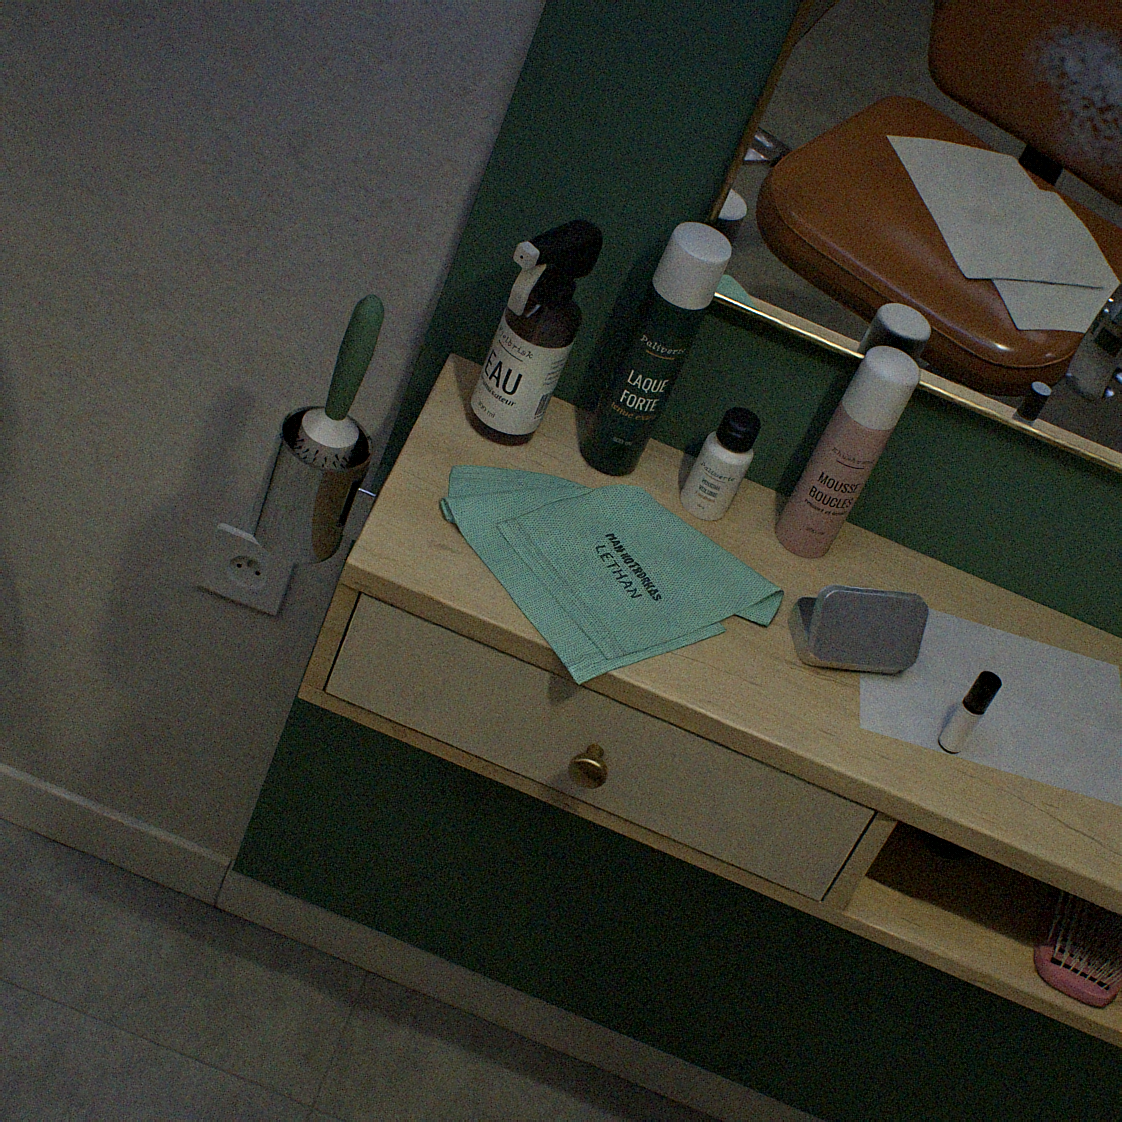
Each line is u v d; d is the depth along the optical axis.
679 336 2.035
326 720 2.503
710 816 2.040
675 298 2.011
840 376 2.109
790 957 2.551
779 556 2.134
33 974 2.599
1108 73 1.870
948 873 2.144
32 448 2.402
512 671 1.994
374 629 2.002
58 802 2.684
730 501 2.130
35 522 2.460
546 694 2.001
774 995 2.590
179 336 2.277
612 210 2.063
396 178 2.119
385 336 2.222
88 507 2.431
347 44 2.052
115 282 2.257
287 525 2.103
